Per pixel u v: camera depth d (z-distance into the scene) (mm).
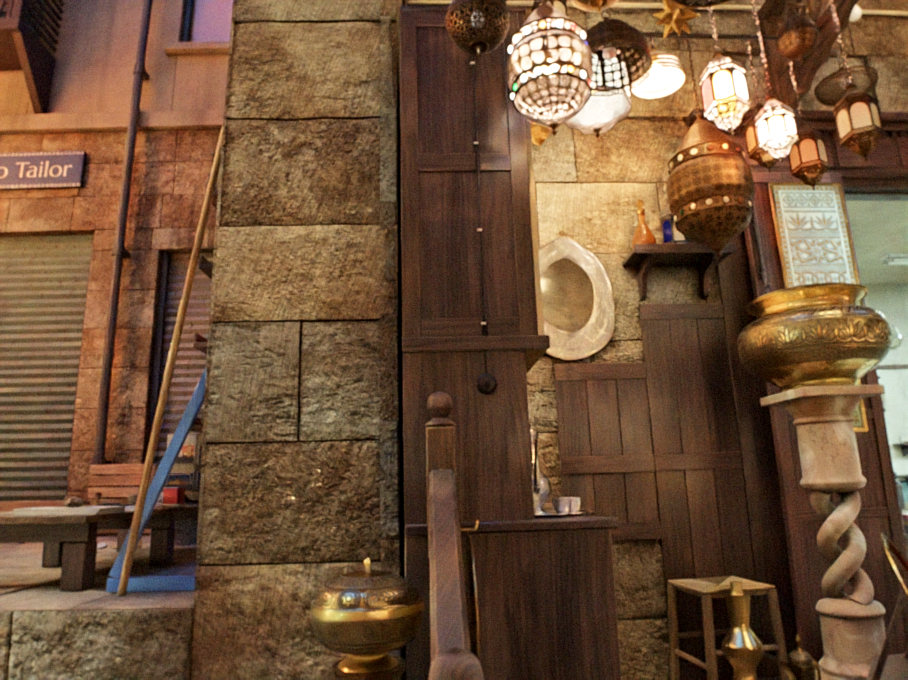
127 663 1700
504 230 1940
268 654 1734
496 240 1931
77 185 5492
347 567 1796
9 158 5529
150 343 5246
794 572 2401
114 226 5468
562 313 2707
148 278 5371
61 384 5263
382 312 1972
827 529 2104
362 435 1888
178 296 5472
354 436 1888
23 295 5420
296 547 1804
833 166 2899
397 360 1942
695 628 2435
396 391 1917
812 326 2074
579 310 2713
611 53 2221
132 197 5536
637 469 2564
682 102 2990
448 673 789
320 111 2130
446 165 1976
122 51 5905
